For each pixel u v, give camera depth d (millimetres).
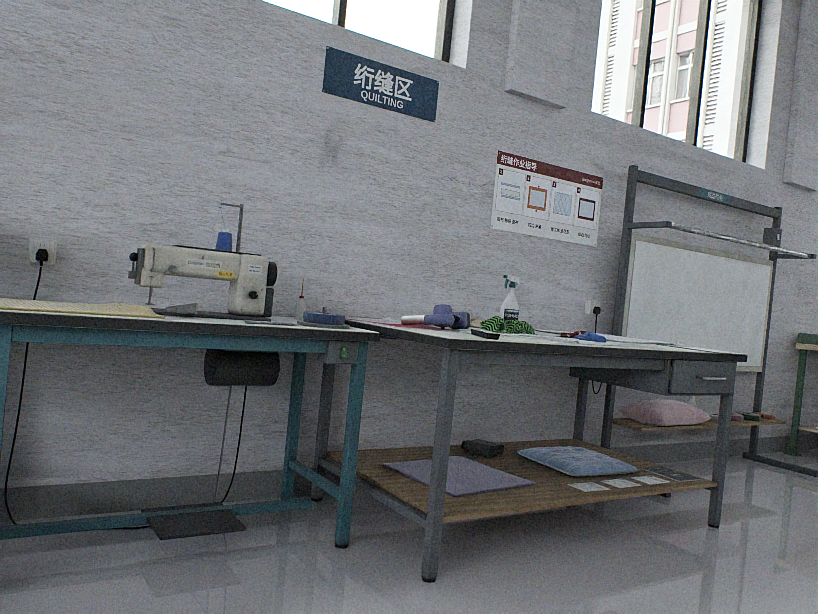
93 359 2476
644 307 3966
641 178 3882
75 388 2449
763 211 4595
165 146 2565
